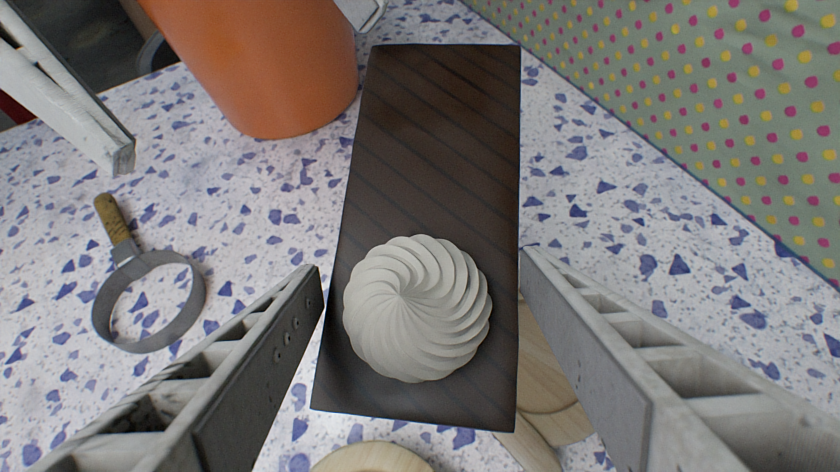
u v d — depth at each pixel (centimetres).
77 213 50.6
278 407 7.9
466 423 10.3
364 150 13.2
